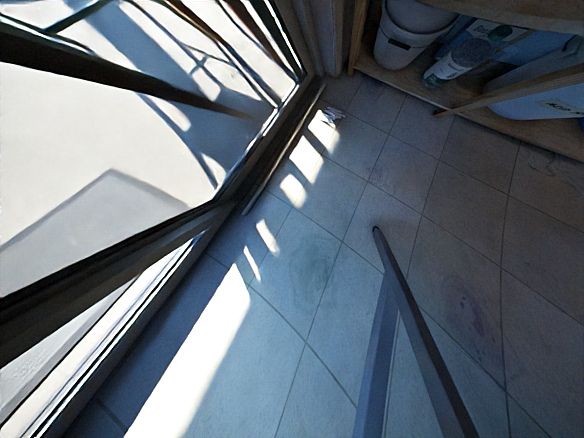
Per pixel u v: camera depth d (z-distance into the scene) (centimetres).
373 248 65.0
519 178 72.2
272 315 61.2
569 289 64.1
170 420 58.3
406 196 69.9
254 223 67.9
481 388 58.4
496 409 57.8
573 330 61.9
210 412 58.0
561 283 64.3
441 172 72.6
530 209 69.3
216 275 64.3
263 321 61.0
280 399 57.7
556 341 61.2
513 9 32.3
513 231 67.3
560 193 71.1
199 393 58.8
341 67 81.5
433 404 30.0
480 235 66.6
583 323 62.4
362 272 63.3
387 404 57.3
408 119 79.6
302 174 72.8
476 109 67.3
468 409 57.6
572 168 73.6
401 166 73.3
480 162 73.8
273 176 72.7
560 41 62.7
